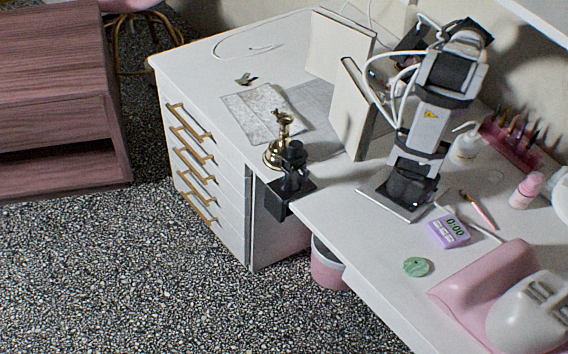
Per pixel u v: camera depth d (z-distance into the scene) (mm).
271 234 1845
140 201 2174
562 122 1345
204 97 1485
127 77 2537
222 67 1550
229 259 2055
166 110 1723
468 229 1296
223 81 1520
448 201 1337
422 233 1285
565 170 1313
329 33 1396
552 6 1034
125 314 1914
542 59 1292
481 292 1126
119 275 1996
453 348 1132
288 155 1212
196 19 2676
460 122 1479
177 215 2148
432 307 1183
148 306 1936
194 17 2682
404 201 1315
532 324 1025
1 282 1950
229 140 1409
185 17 2763
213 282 2001
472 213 1321
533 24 1027
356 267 1230
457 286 1114
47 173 2091
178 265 2031
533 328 1023
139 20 2510
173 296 1963
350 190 1342
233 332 1899
